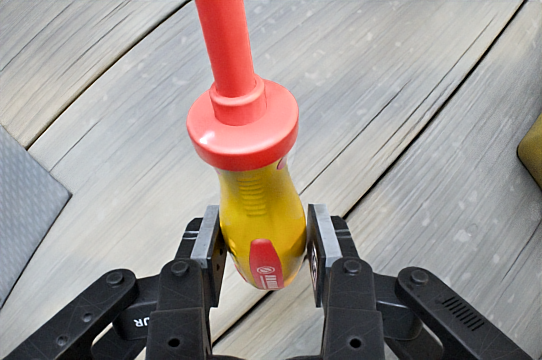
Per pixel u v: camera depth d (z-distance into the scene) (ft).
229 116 0.228
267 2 0.817
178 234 0.724
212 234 0.362
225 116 0.230
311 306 0.689
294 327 0.683
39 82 0.804
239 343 0.681
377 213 0.717
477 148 0.734
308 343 0.676
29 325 0.697
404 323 0.271
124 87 0.788
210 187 0.739
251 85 0.220
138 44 0.809
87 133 0.772
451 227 0.705
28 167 0.756
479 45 0.782
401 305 0.265
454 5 0.806
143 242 0.724
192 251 0.335
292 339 0.679
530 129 0.714
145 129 0.767
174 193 0.740
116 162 0.757
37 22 0.841
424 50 0.782
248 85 0.217
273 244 0.338
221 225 0.366
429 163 0.732
